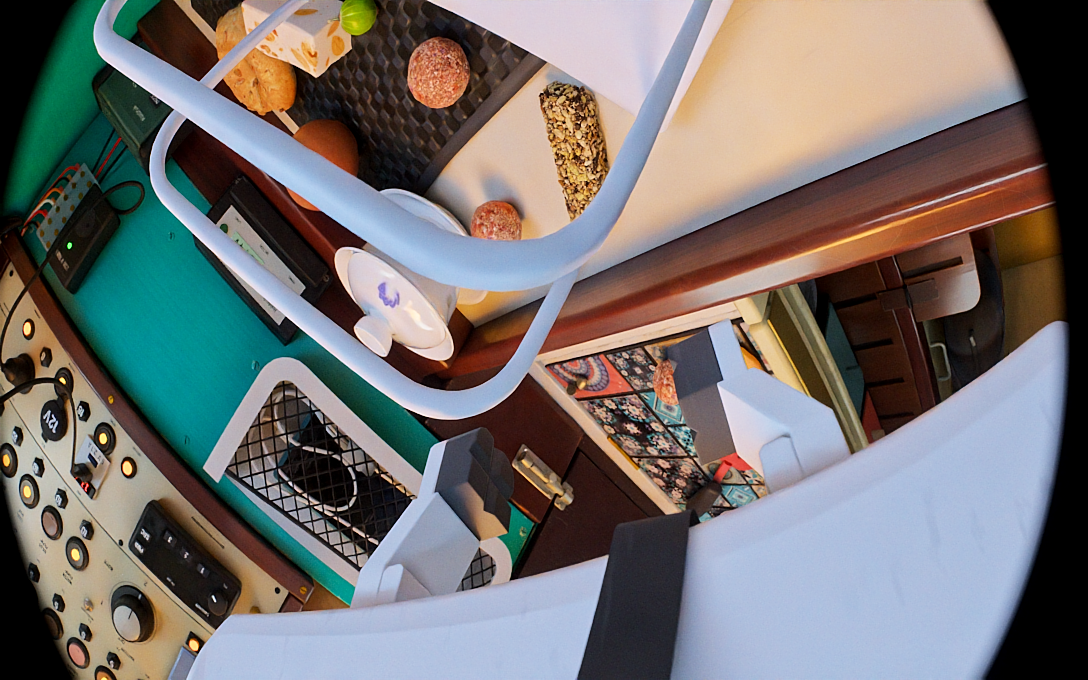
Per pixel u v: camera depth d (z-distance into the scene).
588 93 0.213
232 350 0.402
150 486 0.331
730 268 0.202
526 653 0.057
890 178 0.139
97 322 0.323
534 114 0.245
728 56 0.165
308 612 0.085
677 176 0.224
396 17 0.233
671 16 0.149
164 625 0.312
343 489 0.425
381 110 0.299
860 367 0.588
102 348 0.325
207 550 0.353
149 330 0.356
